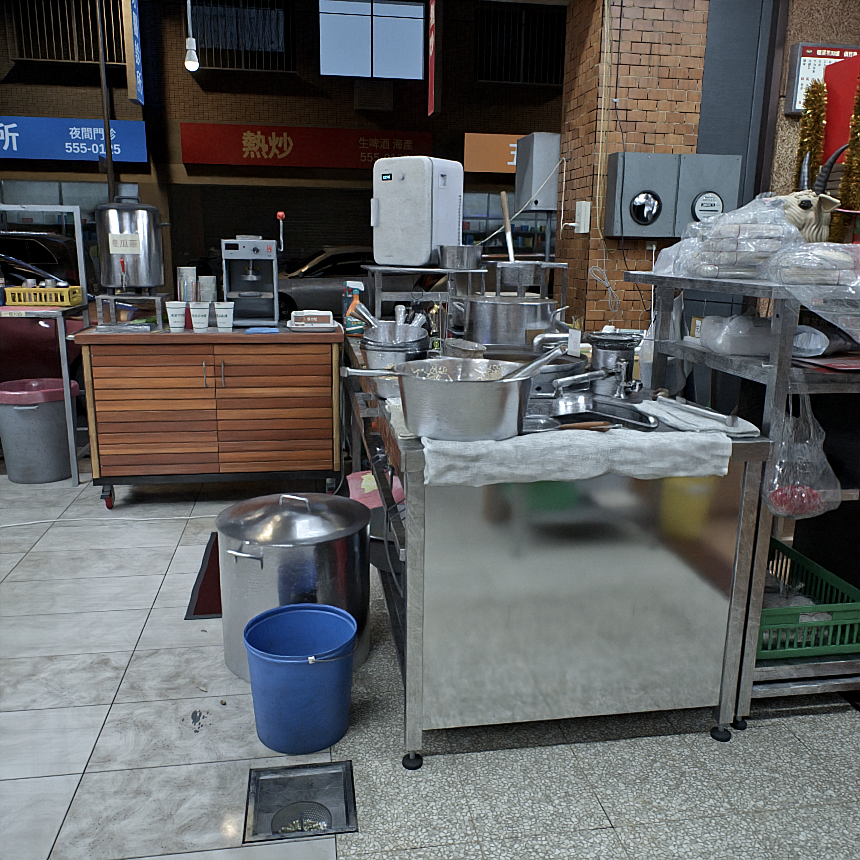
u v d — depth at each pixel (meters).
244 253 3.766
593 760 1.990
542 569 1.889
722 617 2.000
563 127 4.610
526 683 1.953
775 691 2.124
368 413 2.280
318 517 2.332
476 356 2.648
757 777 1.935
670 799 1.853
